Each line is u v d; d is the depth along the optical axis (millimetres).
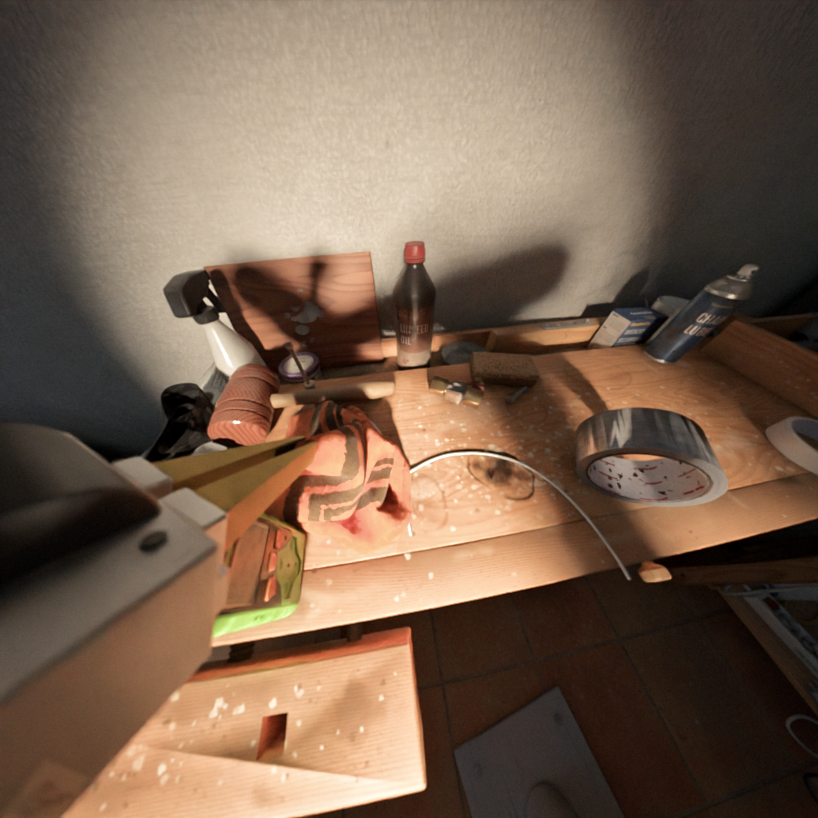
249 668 175
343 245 383
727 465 274
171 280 285
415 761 141
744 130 332
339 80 252
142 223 317
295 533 212
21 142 241
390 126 287
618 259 470
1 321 377
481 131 301
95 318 404
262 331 436
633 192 380
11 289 347
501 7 228
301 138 281
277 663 177
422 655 715
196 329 451
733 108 309
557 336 497
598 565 211
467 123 293
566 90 282
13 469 53
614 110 300
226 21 210
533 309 540
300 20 218
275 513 220
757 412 329
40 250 317
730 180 382
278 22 216
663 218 418
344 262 389
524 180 349
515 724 607
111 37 204
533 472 277
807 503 239
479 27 236
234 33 216
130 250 339
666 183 375
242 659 206
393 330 529
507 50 251
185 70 228
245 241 355
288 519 217
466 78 263
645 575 293
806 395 326
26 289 351
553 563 213
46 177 266
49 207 286
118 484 63
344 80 253
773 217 440
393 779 136
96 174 274
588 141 322
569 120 304
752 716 596
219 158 282
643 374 395
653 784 535
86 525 56
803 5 242
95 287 369
